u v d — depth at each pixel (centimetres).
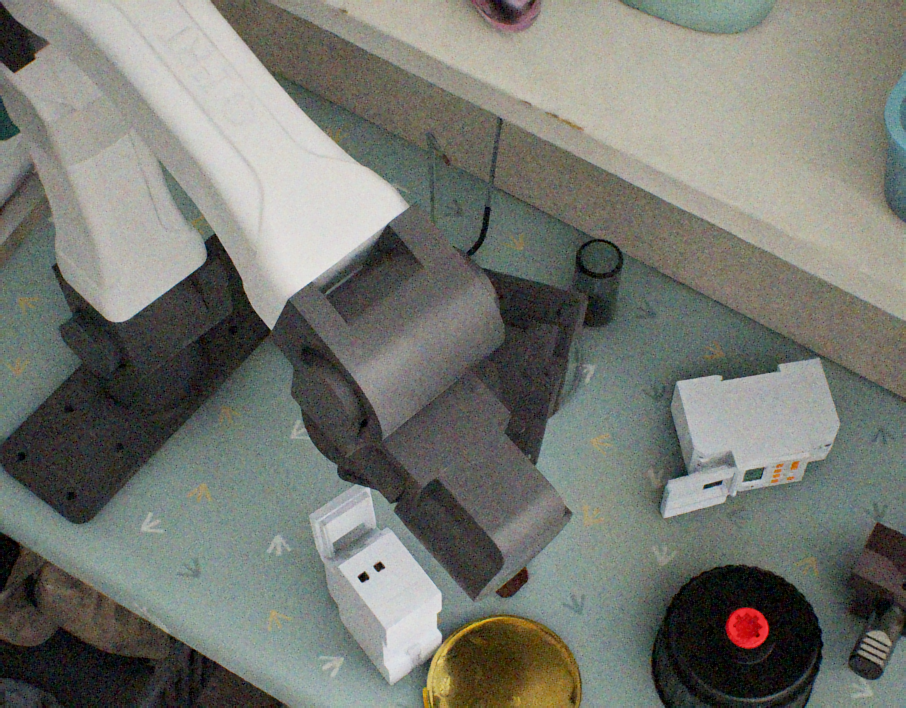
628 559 113.3
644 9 87.3
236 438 116.8
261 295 78.6
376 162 126.2
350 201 77.7
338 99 134.0
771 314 125.3
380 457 83.8
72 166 93.9
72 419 116.2
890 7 88.1
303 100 128.5
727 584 106.8
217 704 198.6
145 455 115.4
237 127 77.4
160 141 79.6
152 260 101.5
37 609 201.5
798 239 82.4
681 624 105.7
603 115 85.2
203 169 77.5
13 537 116.0
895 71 86.4
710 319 120.8
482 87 86.5
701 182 83.6
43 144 93.7
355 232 77.4
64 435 115.7
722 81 86.1
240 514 114.5
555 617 111.6
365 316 76.6
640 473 115.8
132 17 77.5
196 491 115.2
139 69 77.3
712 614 106.0
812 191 83.4
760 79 86.2
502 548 80.6
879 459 116.3
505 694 108.0
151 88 77.3
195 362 115.1
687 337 120.2
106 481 114.3
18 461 114.9
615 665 110.2
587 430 117.2
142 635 196.1
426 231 78.0
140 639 196.1
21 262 122.6
